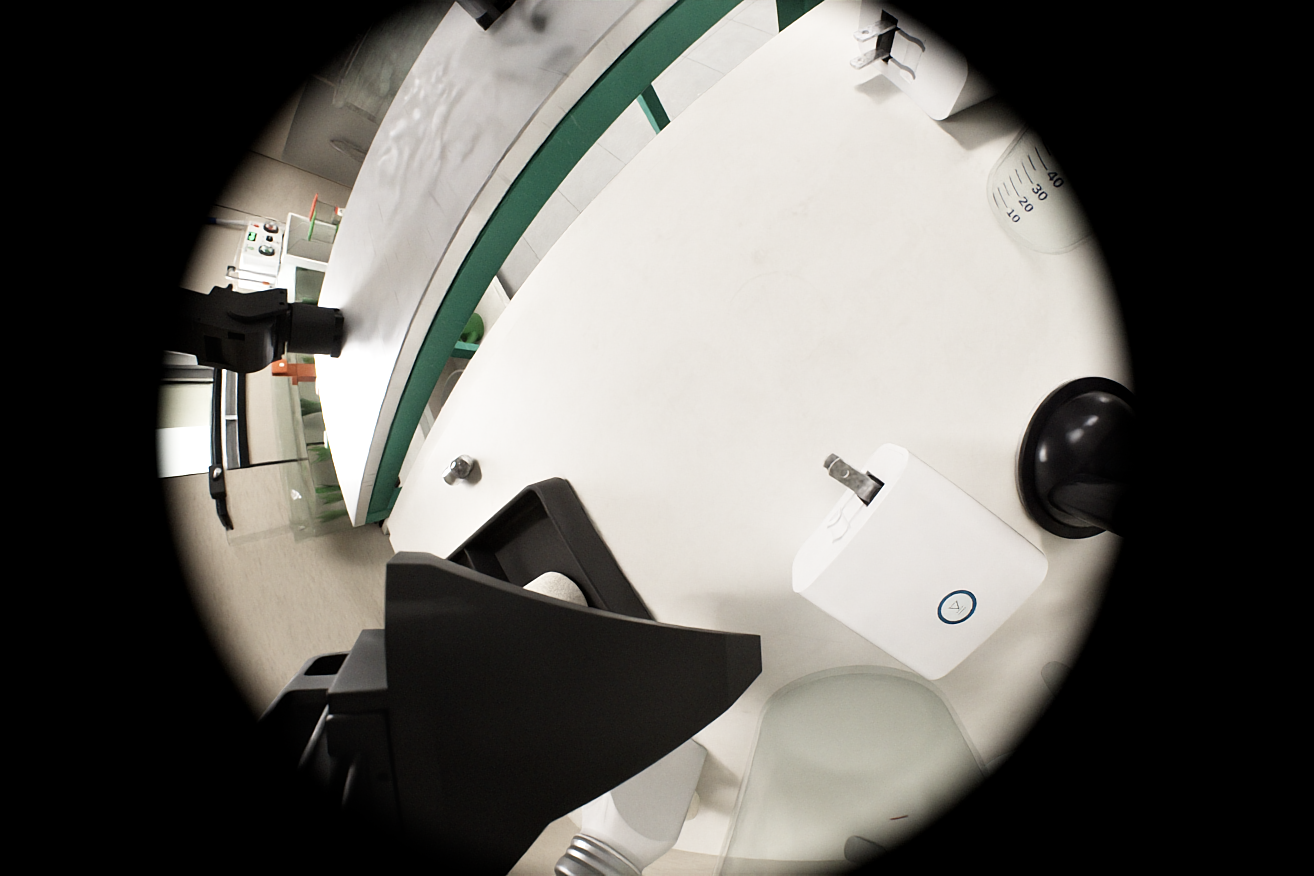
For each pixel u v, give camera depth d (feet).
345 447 0.900
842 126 0.279
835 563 0.253
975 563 0.192
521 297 0.556
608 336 0.462
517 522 0.579
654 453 0.443
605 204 0.458
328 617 1.636
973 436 0.259
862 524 0.243
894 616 0.227
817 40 0.262
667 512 0.441
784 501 0.368
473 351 2.245
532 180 0.486
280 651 1.228
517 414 0.565
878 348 0.304
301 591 1.575
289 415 2.149
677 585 0.443
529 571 0.579
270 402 2.022
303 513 1.892
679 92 3.015
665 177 0.398
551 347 0.515
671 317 0.415
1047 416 0.204
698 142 0.369
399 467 0.926
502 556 0.616
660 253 0.414
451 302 0.602
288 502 1.822
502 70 0.411
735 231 0.364
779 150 0.322
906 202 0.264
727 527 0.403
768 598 0.382
